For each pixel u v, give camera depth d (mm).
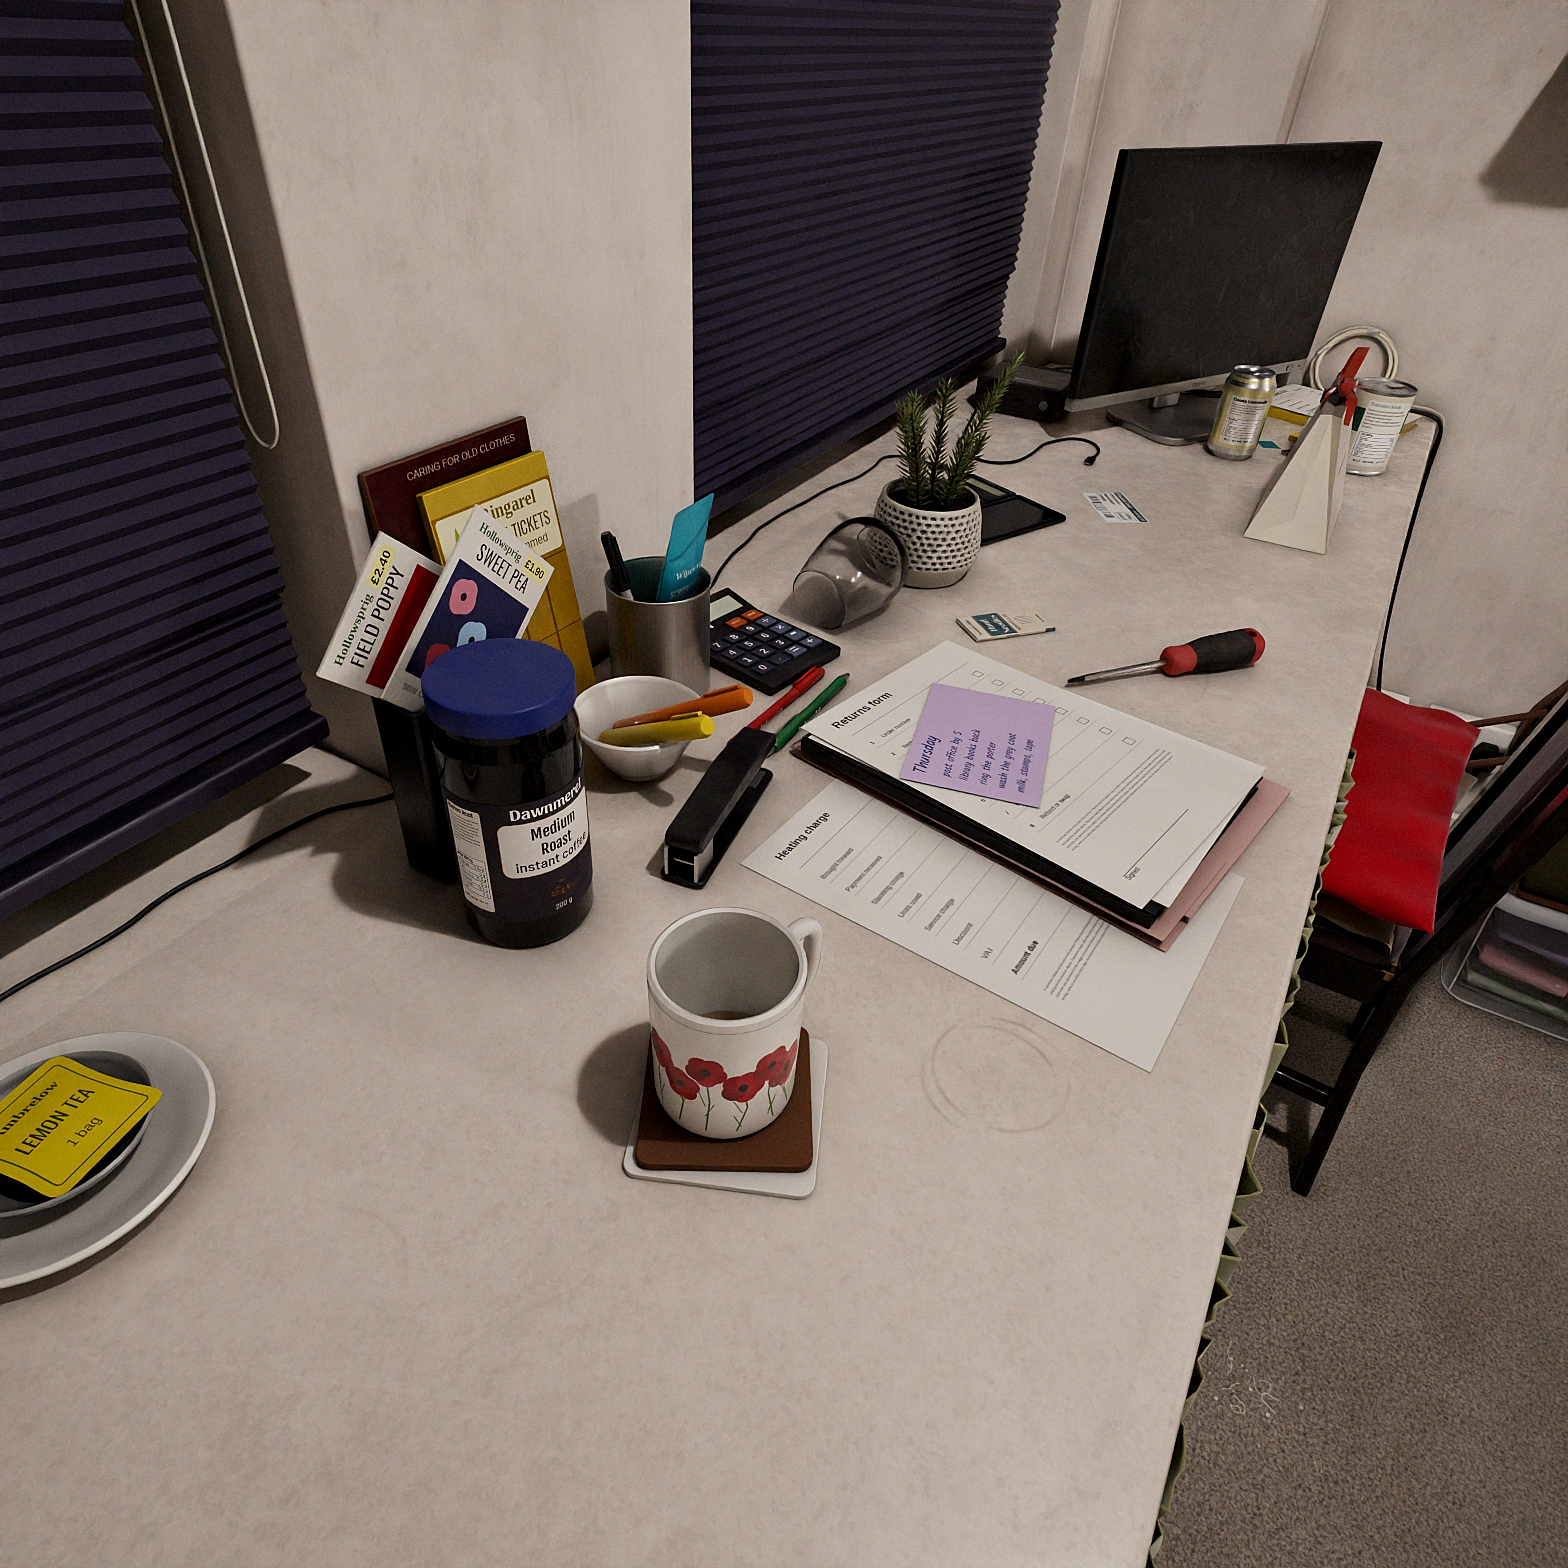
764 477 1162
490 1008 614
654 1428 440
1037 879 728
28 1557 398
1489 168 1510
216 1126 544
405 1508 414
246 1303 473
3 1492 414
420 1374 453
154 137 528
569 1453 432
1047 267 1664
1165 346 1466
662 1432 439
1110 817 754
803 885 713
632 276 816
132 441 566
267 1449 428
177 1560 398
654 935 668
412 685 616
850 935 677
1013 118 1433
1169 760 818
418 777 642
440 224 647
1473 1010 1769
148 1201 492
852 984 643
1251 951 685
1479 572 1765
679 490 973
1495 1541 1152
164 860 702
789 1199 526
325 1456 427
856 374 1308
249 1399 442
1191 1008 643
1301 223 1484
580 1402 447
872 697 869
